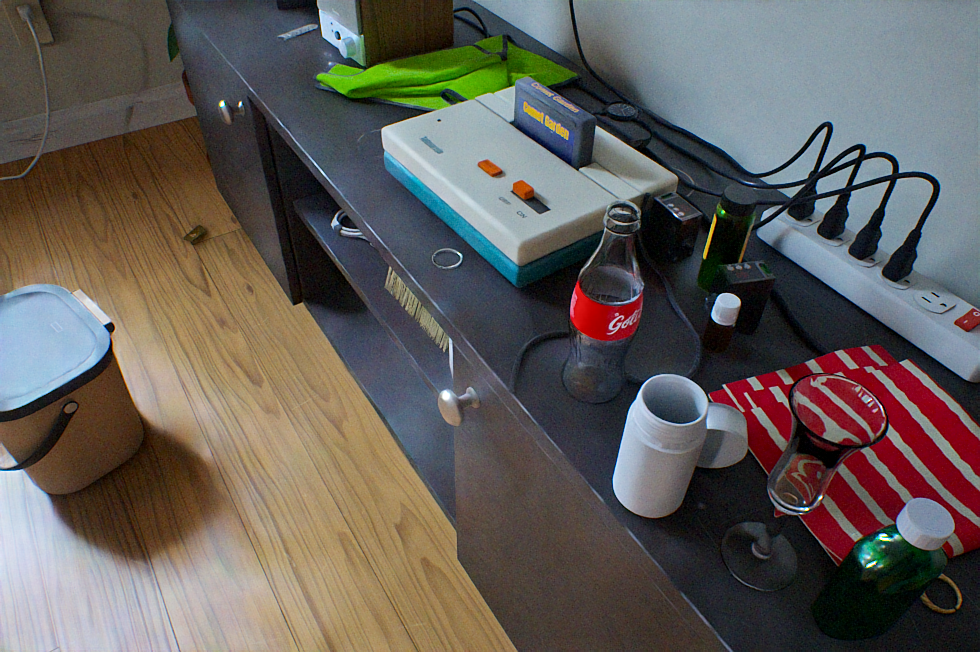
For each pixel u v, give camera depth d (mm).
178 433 1199
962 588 479
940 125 677
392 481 1141
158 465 1153
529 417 578
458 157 743
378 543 1064
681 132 904
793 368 616
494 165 726
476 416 687
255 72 1002
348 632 969
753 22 809
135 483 1129
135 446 1147
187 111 1944
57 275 1479
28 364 1011
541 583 700
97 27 1726
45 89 1619
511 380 598
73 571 1023
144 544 1055
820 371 611
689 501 523
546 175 722
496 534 764
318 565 1037
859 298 670
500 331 645
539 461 598
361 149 862
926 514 386
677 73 932
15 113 1739
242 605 993
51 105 1771
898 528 393
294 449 1181
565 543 613
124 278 1476
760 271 633
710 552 494
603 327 521
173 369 1301
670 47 926
